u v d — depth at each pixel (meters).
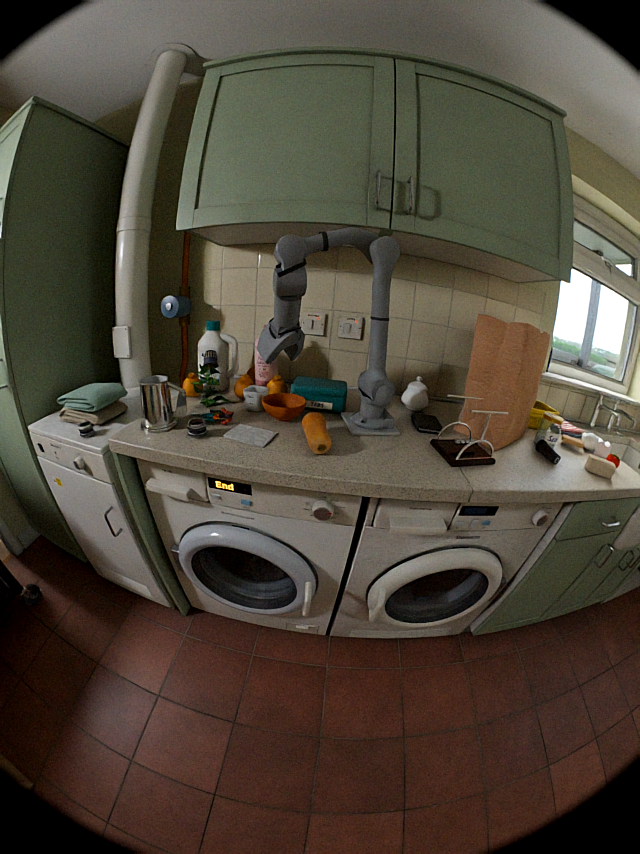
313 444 0.558
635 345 0.860
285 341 0.658
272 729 0.503
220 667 0.706
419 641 0.849
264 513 0.622
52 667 0.427
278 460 0.543
